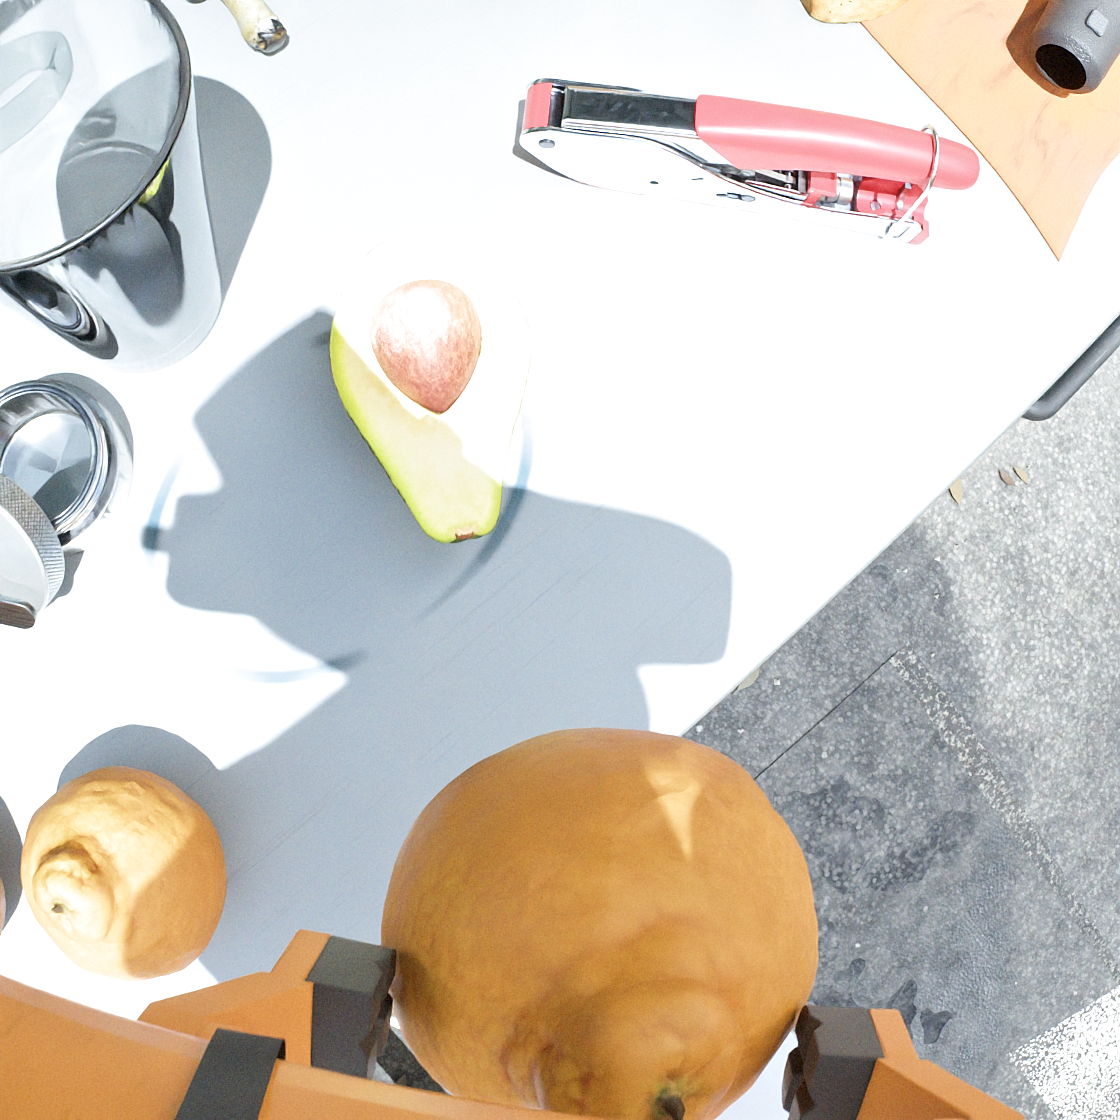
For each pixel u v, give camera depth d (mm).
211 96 393
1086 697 1409
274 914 366
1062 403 514
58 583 347
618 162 384
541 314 400
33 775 359
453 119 404
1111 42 405
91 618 368
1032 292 429
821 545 405
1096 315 433
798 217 413
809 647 1364
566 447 396
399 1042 1248
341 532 383
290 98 397
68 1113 87
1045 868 1374
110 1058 98
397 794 376
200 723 369
